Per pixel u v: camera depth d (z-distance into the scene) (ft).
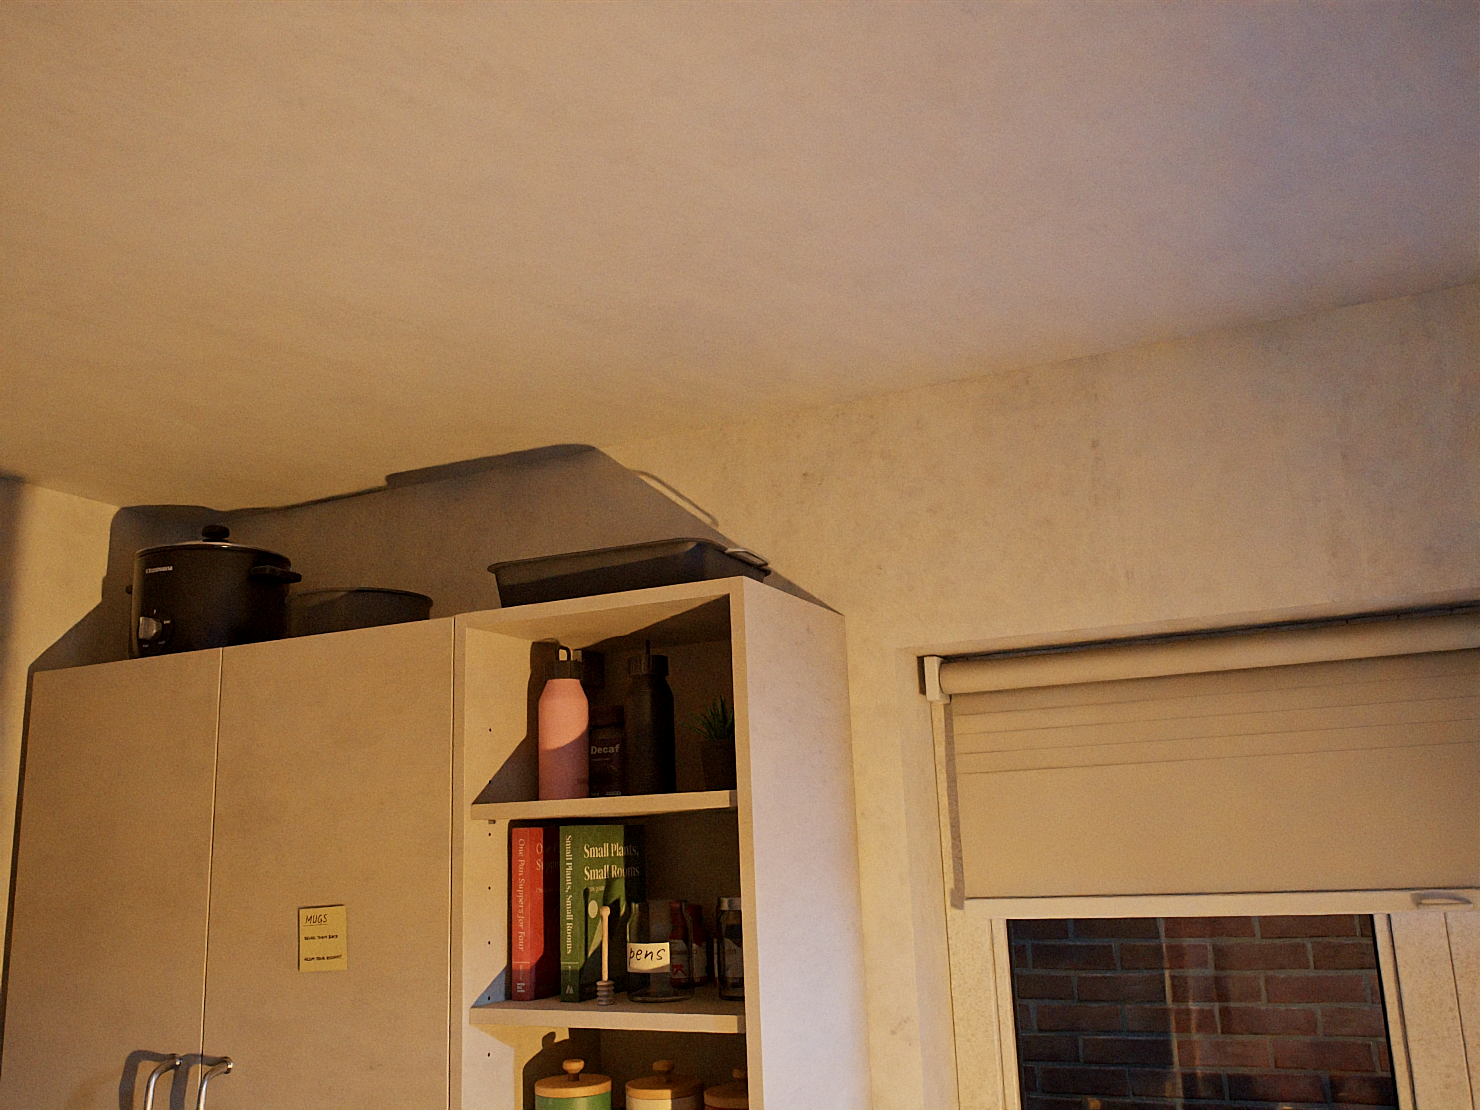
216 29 2.961
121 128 3.345
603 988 4.703
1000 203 3.942
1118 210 4.013
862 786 5.318
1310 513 4.752
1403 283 4.639
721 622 5.197
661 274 4.349
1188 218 4.082
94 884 5.728
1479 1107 4.548
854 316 4.763
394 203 3.799
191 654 5.734
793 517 5.703
